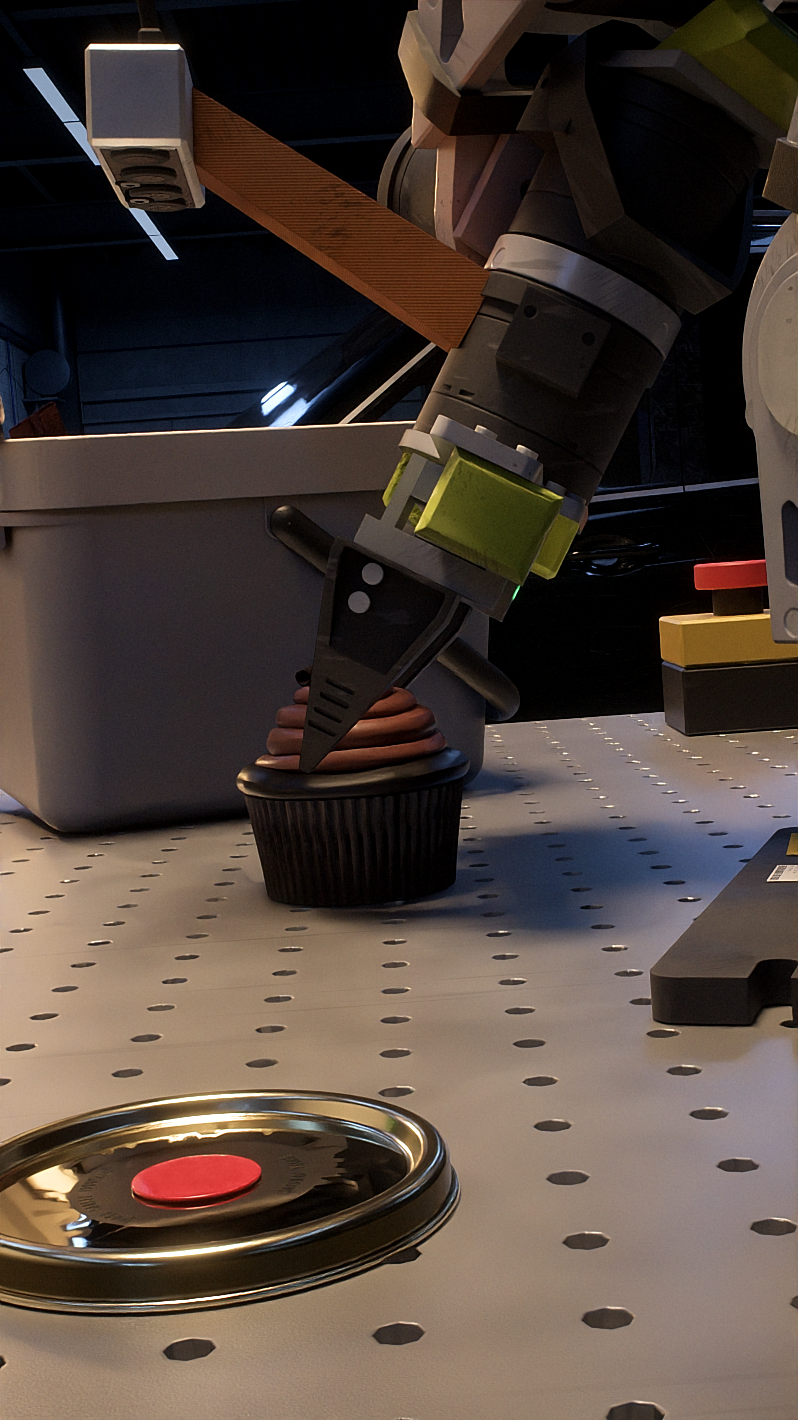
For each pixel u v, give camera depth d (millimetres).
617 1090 319
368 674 478
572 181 494
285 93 15328
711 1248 245
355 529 694
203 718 685
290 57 15123
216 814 697
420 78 525
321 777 504
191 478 663
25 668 681
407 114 15352
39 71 12172
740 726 869
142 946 471
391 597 476
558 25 538
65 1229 258
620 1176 275
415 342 3555
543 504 444
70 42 14253
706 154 499
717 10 481
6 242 19327
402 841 506
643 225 487
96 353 23477
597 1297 232
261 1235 241
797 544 420
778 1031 349
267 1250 239
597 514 3506
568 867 542
